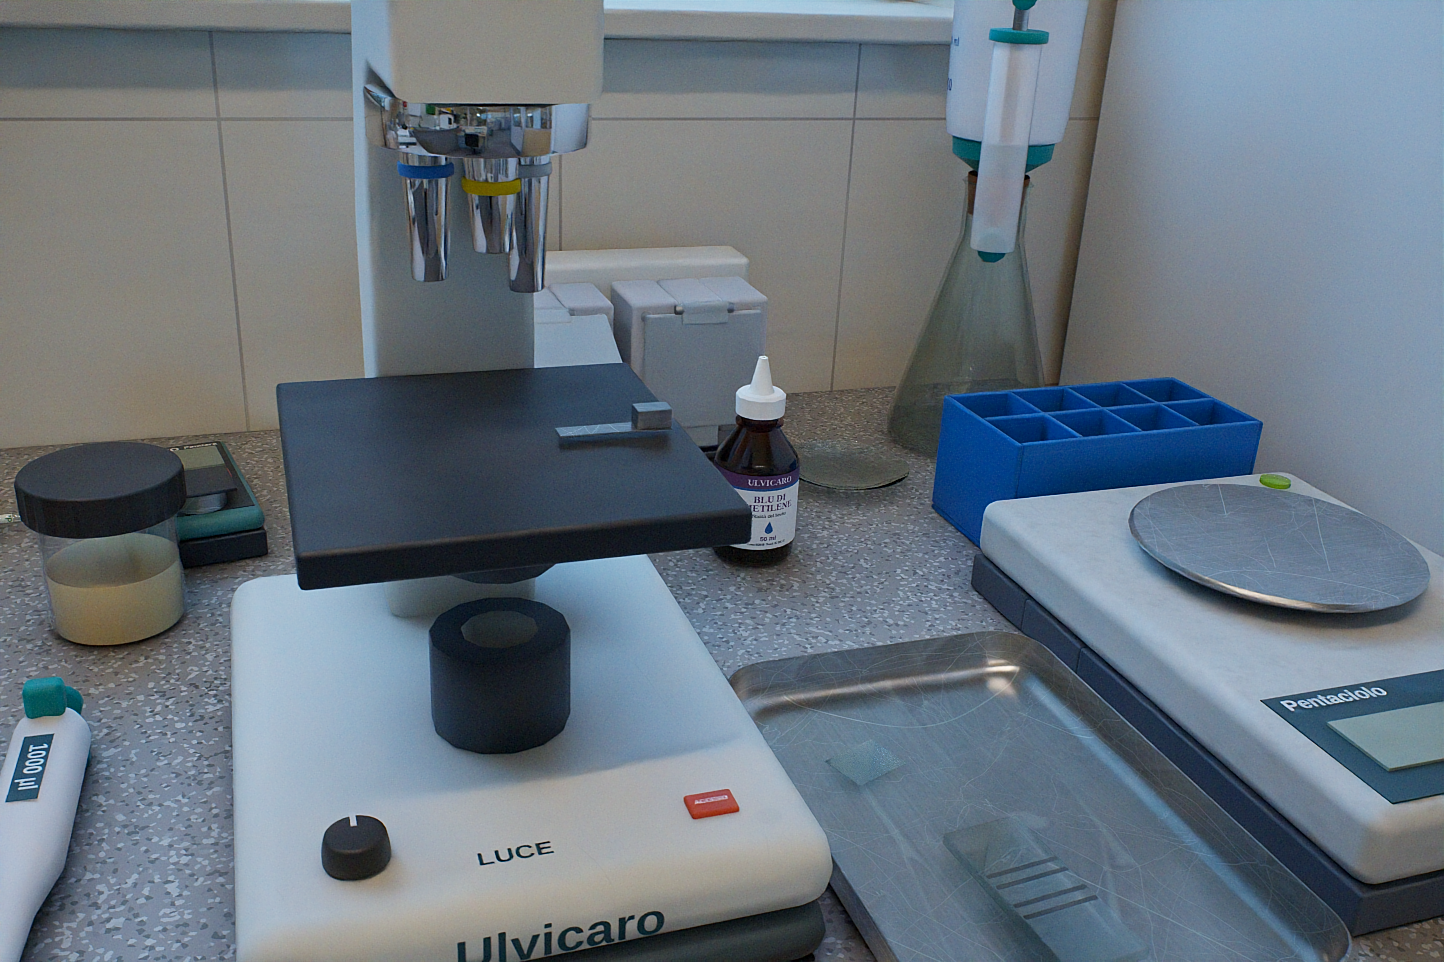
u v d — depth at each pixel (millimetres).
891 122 909
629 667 506
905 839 497
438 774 439
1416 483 701
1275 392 793
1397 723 492
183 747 530
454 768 442
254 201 796
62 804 462
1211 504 644
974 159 802
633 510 392
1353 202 725
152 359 812
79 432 814
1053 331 1018
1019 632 649
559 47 371
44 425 806
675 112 858
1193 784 506
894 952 416
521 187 423
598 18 373
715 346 752
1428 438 691
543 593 557
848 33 850
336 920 376
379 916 379
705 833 418
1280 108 770
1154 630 555
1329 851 465
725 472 684
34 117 742
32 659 585
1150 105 879
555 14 368
